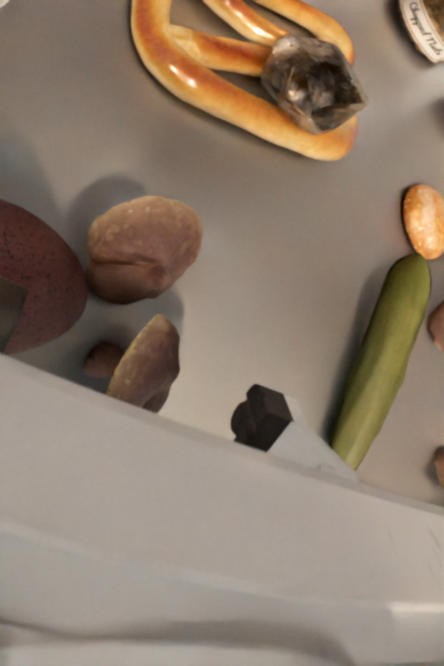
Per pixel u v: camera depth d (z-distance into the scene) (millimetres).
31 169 211
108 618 59
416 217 354
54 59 211
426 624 87
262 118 262
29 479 69
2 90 199
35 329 171
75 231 225
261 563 79
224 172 270
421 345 382
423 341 383
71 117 219
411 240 363
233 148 273
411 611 89
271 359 293
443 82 410
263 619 72
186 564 72
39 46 206
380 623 82
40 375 91
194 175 259
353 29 333
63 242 181
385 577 91
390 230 354
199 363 266
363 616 82
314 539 91
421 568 99
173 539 75
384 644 78
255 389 157
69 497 71
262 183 285
